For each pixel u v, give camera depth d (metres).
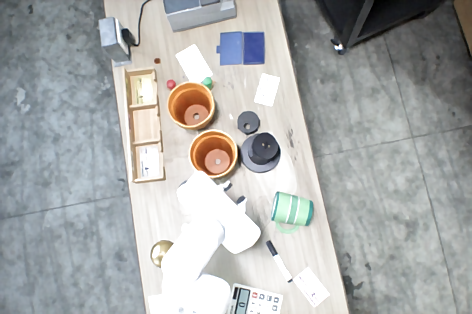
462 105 2.222
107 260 2.195
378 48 2.313
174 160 1.322
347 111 2.258
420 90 2.253
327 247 1.241
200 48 1.388
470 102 2.222
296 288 1.225
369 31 2.121
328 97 2.280
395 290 2.071
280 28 1.382
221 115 1.340
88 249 2.212
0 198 2.298
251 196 1.284
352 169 2.198
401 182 2.168
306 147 1.301
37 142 2.344
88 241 2.220
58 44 2.451
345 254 2.120
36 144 2.342
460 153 2.175
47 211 2.266
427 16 2.330
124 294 2.156
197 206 0.865
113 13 1.434
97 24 2.457
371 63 2.299
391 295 2.068
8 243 2.247
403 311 2.050
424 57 2.286
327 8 2.160
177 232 1.279
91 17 2.469
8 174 2.321
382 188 2.169
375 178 2.181
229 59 1.366
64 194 2.277
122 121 1.358
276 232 1.259
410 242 2.109
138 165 1.321
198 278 0.805
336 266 1.229
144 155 1.324
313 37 2.351
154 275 1.259
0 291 2.201
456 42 2.290
